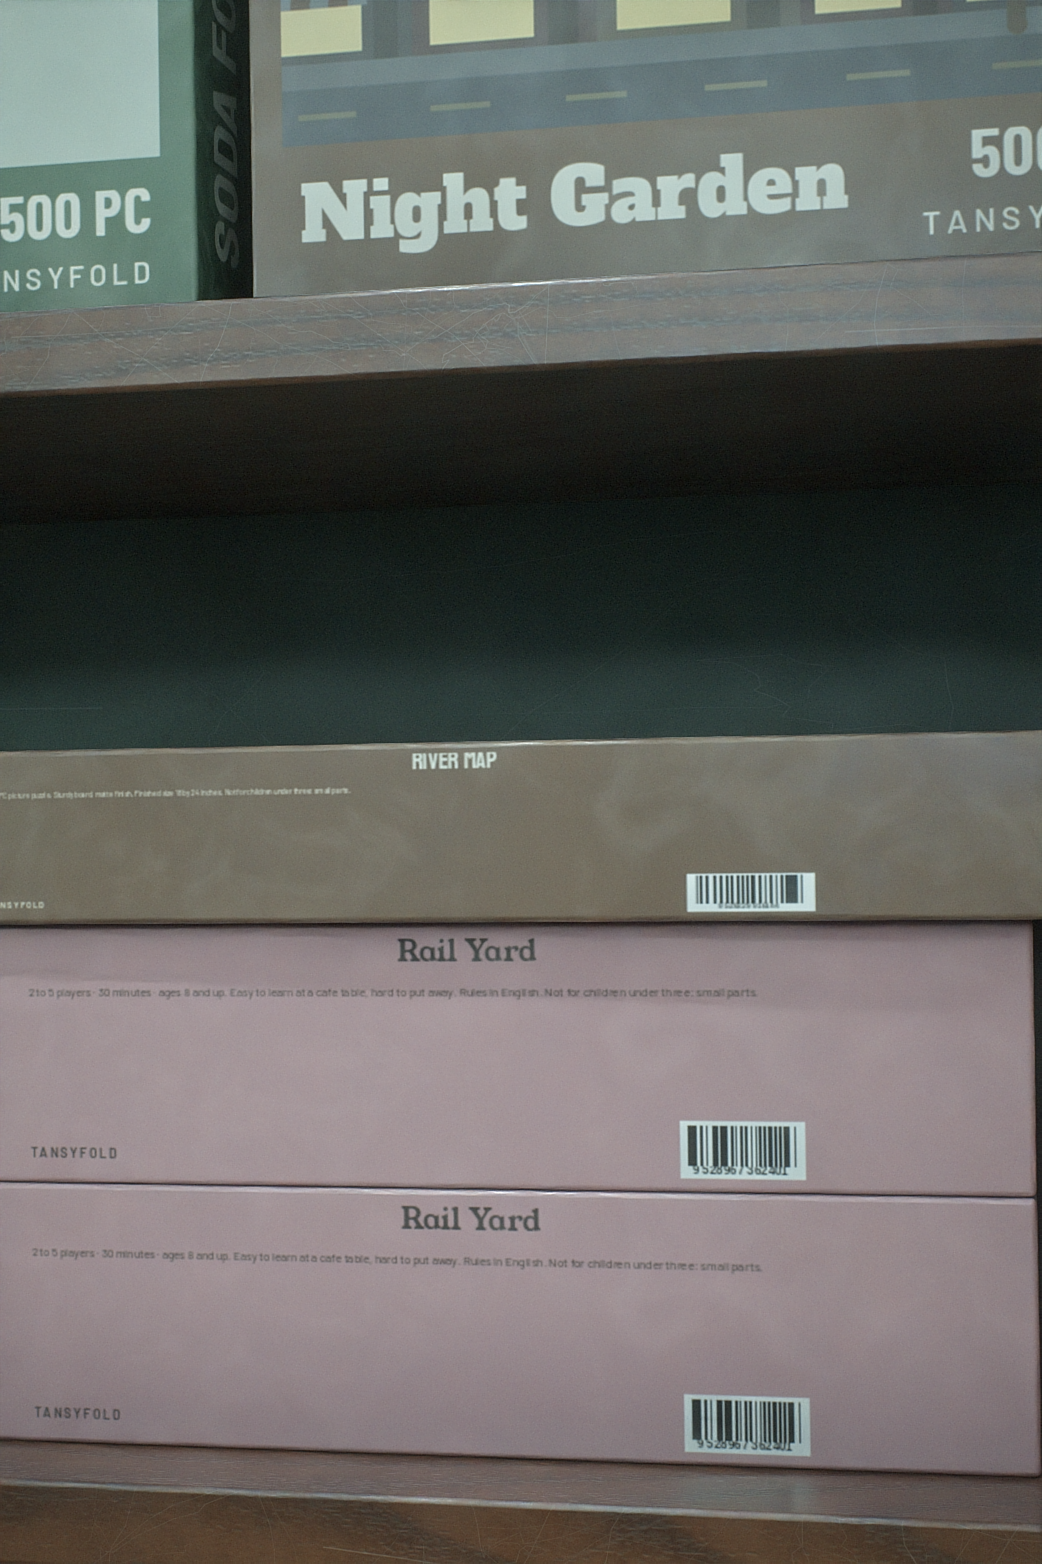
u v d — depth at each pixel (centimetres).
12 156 72.4
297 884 70.2
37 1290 72.6
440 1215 70.3
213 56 72.9
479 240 69.4
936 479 89.9
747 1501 65.4
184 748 71.0
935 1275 67.6
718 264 68.0
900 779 66.7
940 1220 67.6
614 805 68.3
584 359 65.5
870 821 66.8
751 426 76.3
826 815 67.1
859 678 92.8
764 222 67.8
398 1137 70.5
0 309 72.4
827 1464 68.2
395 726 96.5
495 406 71.7
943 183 66.8
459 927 70.2
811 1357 68.3
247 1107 71.4
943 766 66.4
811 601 93.2
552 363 65.7
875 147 67.2
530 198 69.1
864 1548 63.8
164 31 71.4
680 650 94.2
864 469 86.8
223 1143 71.5
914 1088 67.8
